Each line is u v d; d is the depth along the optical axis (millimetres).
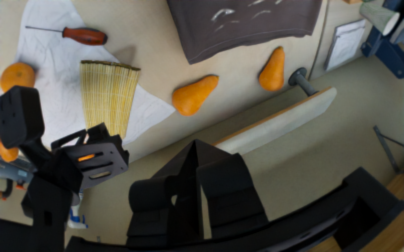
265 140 401
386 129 301
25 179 320
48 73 172
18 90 55
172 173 77
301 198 362
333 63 404
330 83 468
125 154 155
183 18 175
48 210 63
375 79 381
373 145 314
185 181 81
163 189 56
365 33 302
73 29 135
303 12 203
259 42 260
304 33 247
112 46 201
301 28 238
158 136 484
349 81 436
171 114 411
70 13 122
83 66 192
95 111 289
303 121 388
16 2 59
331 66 410
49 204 68
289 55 345
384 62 326
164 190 56
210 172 56
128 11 165
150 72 276
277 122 345
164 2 173
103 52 201
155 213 54
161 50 244
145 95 318
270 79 336
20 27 85
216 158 78
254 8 184
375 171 279
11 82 99
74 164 125
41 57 143
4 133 52
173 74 300
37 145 76
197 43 226
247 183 52
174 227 52
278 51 300
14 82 104
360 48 377
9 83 97
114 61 225
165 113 397
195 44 225
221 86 379
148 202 55
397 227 96
